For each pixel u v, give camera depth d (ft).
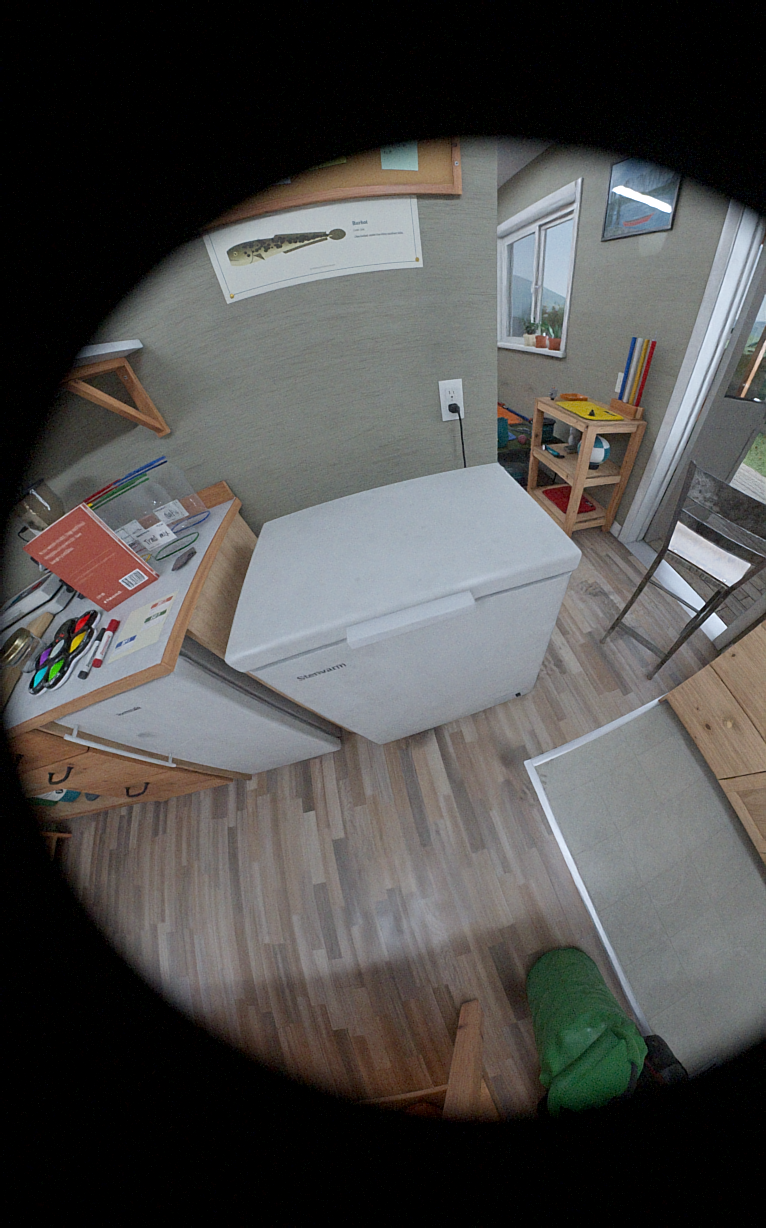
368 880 2.676
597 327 4.126
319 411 1.940
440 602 1.602
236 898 2.356
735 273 1.893
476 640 2.188
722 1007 1.583
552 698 4.027
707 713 2.952
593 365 4.718
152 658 1.104
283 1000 1.739
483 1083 1.080
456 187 0.930
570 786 3.315
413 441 2.482
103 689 0.991
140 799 2.459
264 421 1.801
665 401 3.710
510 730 3.772
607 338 4.072
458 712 3.506
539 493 6.611
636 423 4.151
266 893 2.454
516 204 3.775
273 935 2.173
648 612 4.918
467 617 1.893
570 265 3.735
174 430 1.484
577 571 5.555
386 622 1.527
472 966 2.155
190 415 1.475
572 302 4.287
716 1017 1.530
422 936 2.339
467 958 2.207
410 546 1.815
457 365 2.037
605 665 4.314
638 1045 1.004
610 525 6.211
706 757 3.085
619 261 2.949
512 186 3.496
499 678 3.039
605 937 2.264
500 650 2.485
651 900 2.451
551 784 3.342
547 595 2.033
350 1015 1.749
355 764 3.498
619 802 3.159
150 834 2.606
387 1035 1.654
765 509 1.774
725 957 1.920
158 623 1.245
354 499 2.246
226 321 1.143
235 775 3.008
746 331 2.480
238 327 1.210
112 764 1.620
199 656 1.607
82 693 0.956
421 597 1.566
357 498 2.253
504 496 2.167
